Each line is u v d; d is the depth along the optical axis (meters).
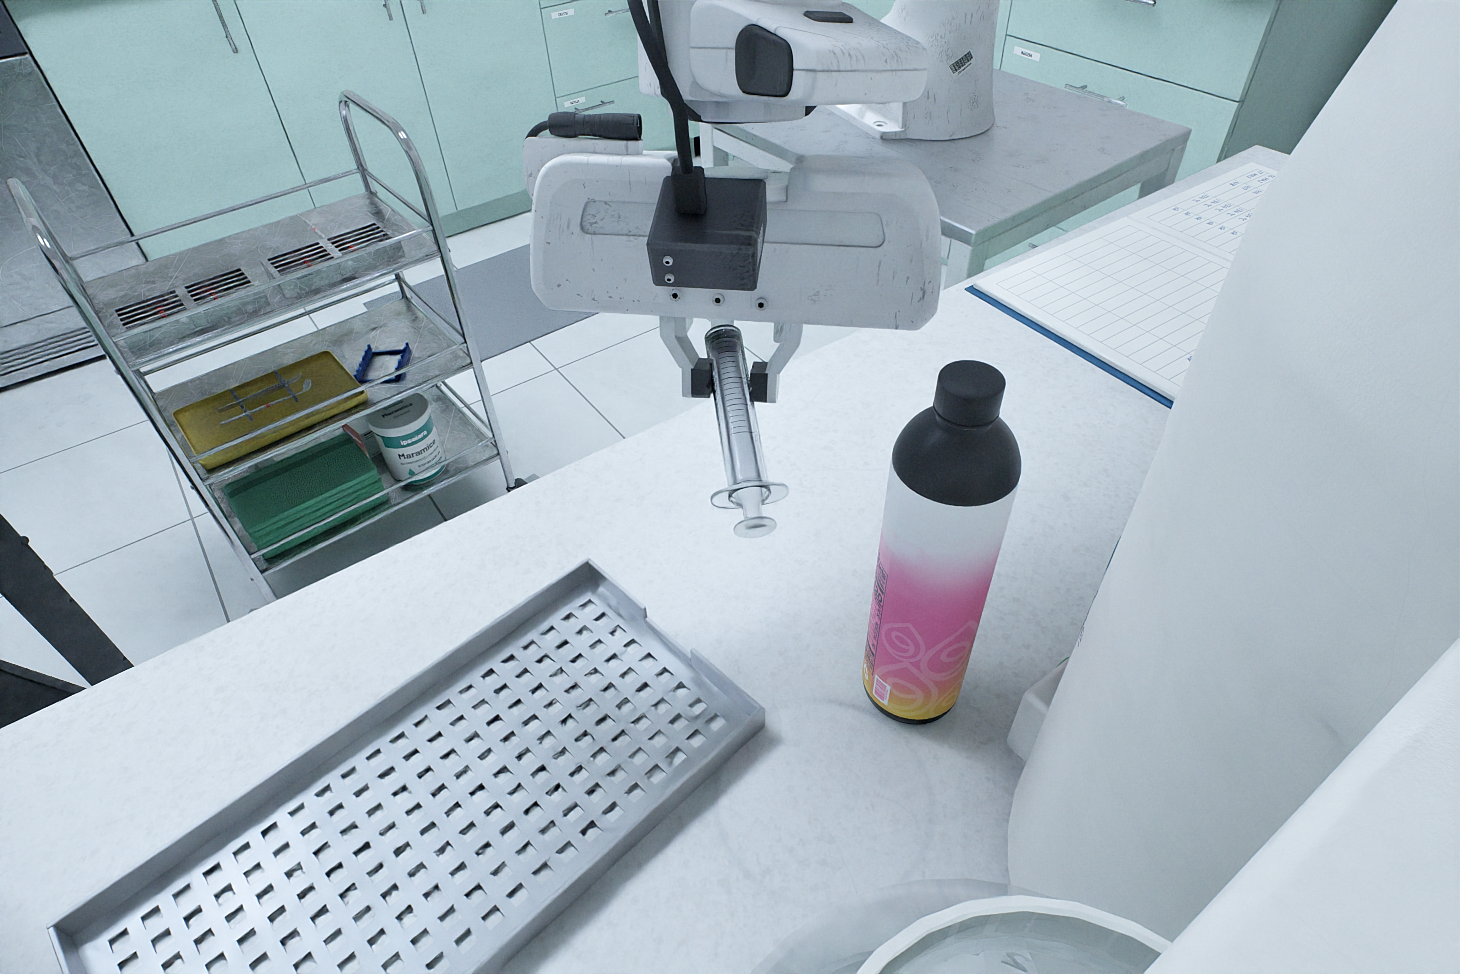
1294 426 0.171
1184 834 0.233
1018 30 1.958
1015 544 0.542
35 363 2.247
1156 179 1.002
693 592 0.522
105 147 2.090
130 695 0.482
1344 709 0.173
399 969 0.374
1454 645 0.142
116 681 0.489
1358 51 1.820
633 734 0.450
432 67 2.427
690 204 0.326
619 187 0.394
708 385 0.447
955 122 0.959
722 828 0.415
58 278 1.114
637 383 2.178
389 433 1.592
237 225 2.356
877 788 0.427
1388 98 0.160
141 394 1.244
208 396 1.543
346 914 0.388
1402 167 0.151
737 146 1.043
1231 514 0.194
